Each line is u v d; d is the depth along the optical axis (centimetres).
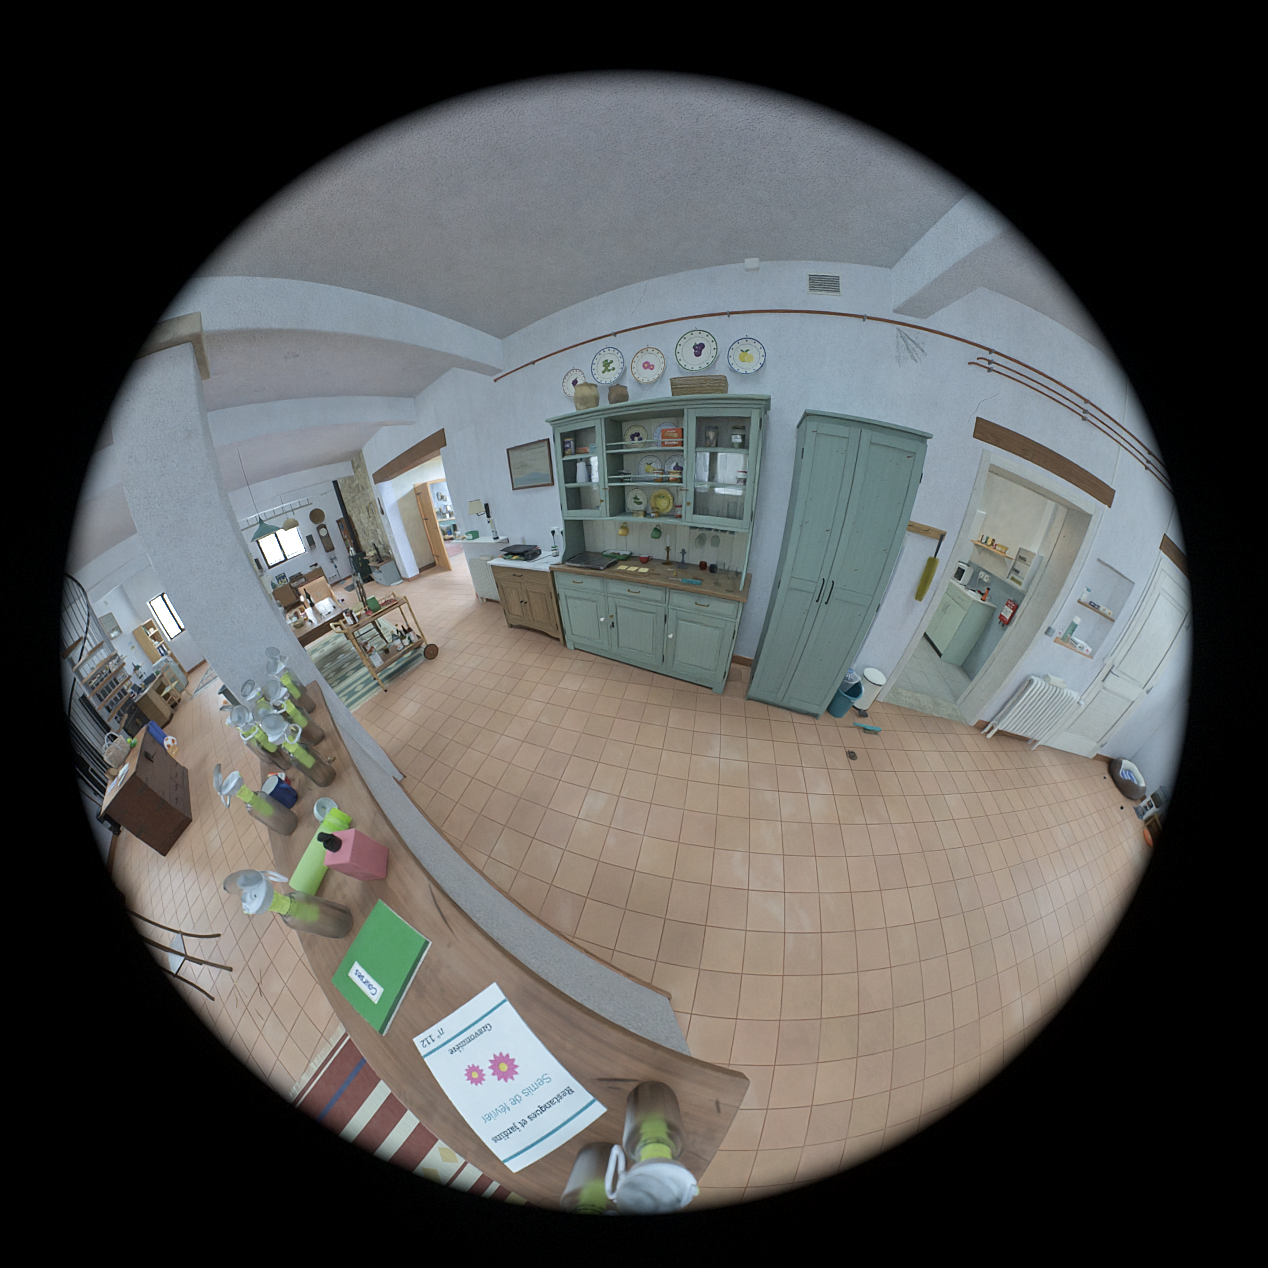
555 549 259.5
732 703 207.4
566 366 164.4
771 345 106.2
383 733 182.5
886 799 122.1
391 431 294.5
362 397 180.6
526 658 266.9
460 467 273.7
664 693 221.2
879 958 56.2
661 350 134.5
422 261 53.4
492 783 155.6
